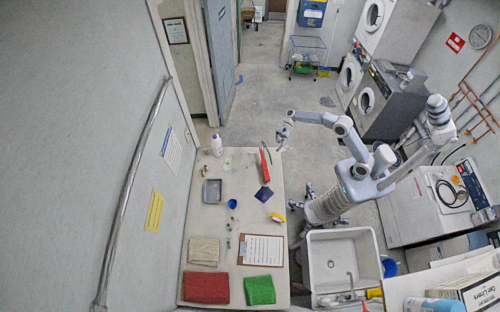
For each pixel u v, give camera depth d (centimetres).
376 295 108.2
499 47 112.0
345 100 319.7
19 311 22.8
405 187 182.2
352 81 284.3
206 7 157.2
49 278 32.1
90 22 44.2
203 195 147.4
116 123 63.0
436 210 138.4
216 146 157.8
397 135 265.8
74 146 44.1
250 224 139.0
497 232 108.1
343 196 155.8
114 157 62.3
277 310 114.9
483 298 34.8
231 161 167.4
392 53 222.5
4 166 25.0
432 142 73.9
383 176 126.0
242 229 137.0
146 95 83.5
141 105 79.8
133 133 74.5
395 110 222.0
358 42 259.8
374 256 129.7
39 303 27.8
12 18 22.6
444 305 34.5
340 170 126.2
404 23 185.4
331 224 223.6
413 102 207.5
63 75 38.4
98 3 45.4
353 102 295.2
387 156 109.2
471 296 35.9
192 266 122.3
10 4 21.3
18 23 24.1
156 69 91.1
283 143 123.9
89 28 44.3
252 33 490.6
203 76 224.9
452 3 152.1
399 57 225.8
